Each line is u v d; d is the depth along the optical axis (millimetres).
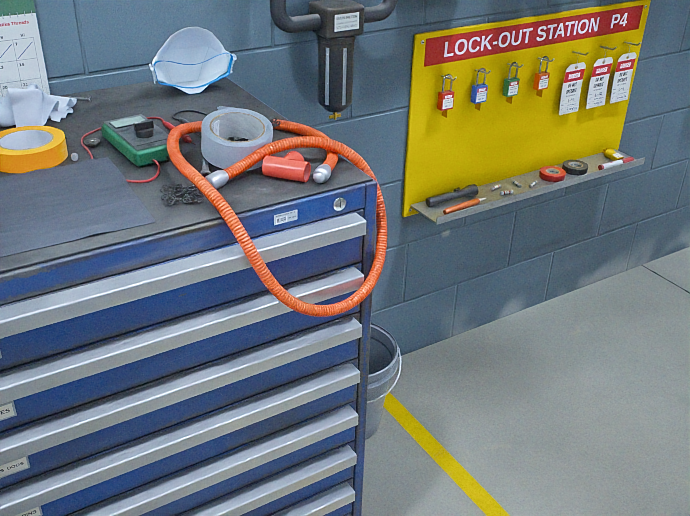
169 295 1092
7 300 968
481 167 2222
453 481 2002
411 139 2035
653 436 2158
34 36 1442
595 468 2052
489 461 2064
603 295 2754
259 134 1252
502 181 2281
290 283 1204
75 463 1140
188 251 1075
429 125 2046
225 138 1319
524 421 2197
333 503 1465
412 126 2017
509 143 2238
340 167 1230
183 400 1193
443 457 2072
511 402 2264
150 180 1170
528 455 2086
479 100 2053
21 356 1013
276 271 1174
